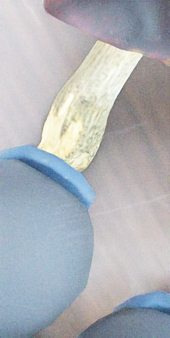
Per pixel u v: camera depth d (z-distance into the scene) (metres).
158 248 0.184
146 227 0.182
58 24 0.163
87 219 0.074
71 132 0.152
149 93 0.167
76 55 0.166
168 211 0.179
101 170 0.177
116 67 0.142
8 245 0.066
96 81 0.143
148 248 0.184
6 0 0.163
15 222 0.067
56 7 0.132
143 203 0.179
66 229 0.069
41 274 0.067
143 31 0.127
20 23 0.165
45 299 0.068
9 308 0.067
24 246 0.066
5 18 0.165
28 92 0.172
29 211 0.068
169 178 0.175
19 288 0.067
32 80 0.170
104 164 0.176
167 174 0.175
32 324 0.070
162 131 0.170
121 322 0.076
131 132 0.172
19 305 0.067
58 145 0.157
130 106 0.169
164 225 0.181
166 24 0.128
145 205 0.179
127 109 0.169
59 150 0.157
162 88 0.166
